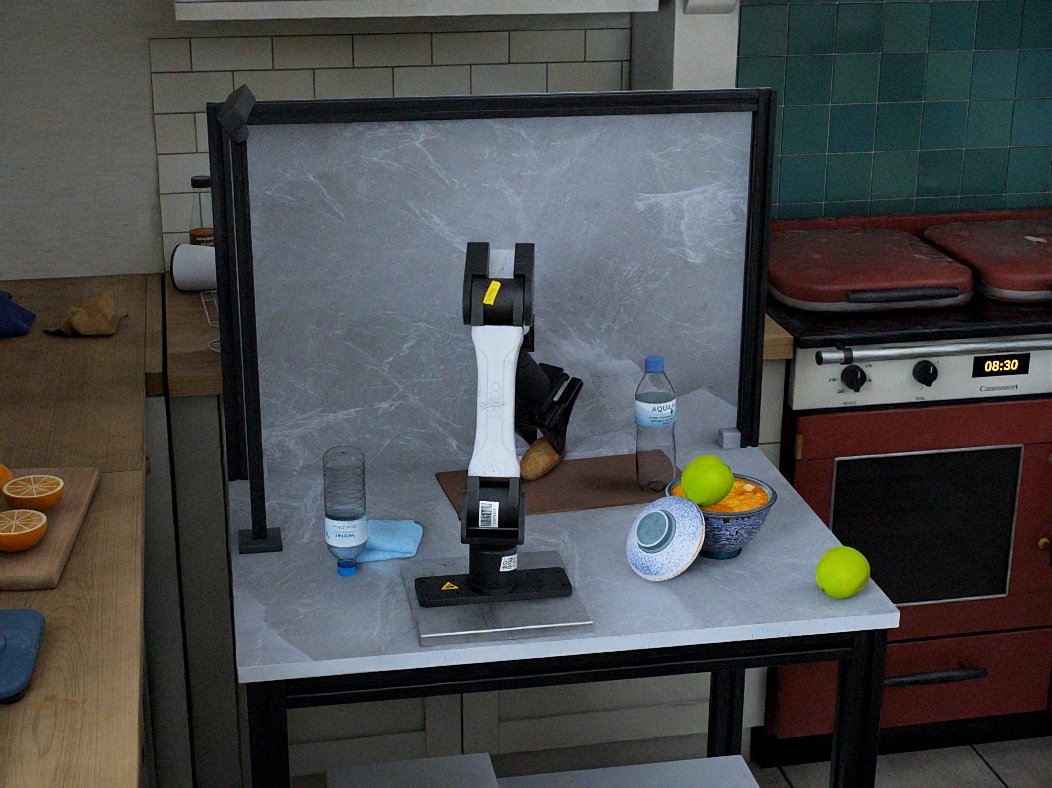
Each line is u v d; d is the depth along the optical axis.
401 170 2.500
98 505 2.195
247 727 2.970
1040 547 3.134
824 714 3.162
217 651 2.909
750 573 2.285
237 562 2.309
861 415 2.967
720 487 2.257
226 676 2.928
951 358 2.983
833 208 3.517
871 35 3.409
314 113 2.426
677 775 2.826
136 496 2.224
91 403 2.564
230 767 2.989
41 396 2.593
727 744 2.891
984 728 3.360
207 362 2.753
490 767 2.588
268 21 3.162
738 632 2.143
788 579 2.268
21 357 2.772
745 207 2.620
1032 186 3.596
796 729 3.160
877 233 3.291
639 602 2.200
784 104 3.419
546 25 3.273
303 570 2.286
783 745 3.272
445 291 2.575
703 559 2.326
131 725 1.675
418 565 2.266
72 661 1.799
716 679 2.844
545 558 2.289
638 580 2.262
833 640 2.186
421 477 2.602
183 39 3.132
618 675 2.143
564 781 2.806
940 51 3.454
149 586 2.826
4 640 1.793
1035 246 3.199
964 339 2.976
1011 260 3.120
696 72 3.056
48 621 1.885
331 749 3.020
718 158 2.585
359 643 2.089
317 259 2.522
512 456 2.153
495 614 2.131
